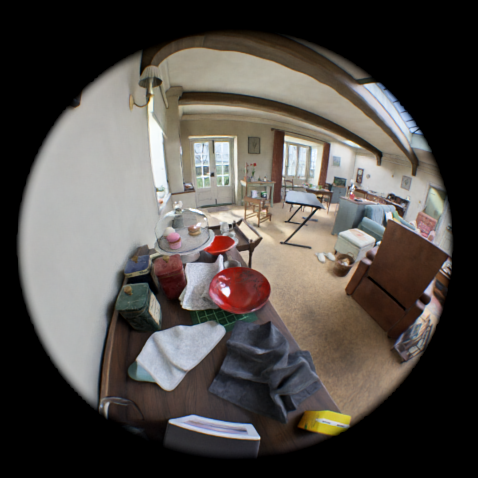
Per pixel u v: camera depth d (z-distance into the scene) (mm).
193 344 320
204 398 205
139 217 735
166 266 413
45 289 116
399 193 3360
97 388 130
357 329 1003
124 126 463
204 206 4285
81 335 170
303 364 221
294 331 1126
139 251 581
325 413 106
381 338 829
